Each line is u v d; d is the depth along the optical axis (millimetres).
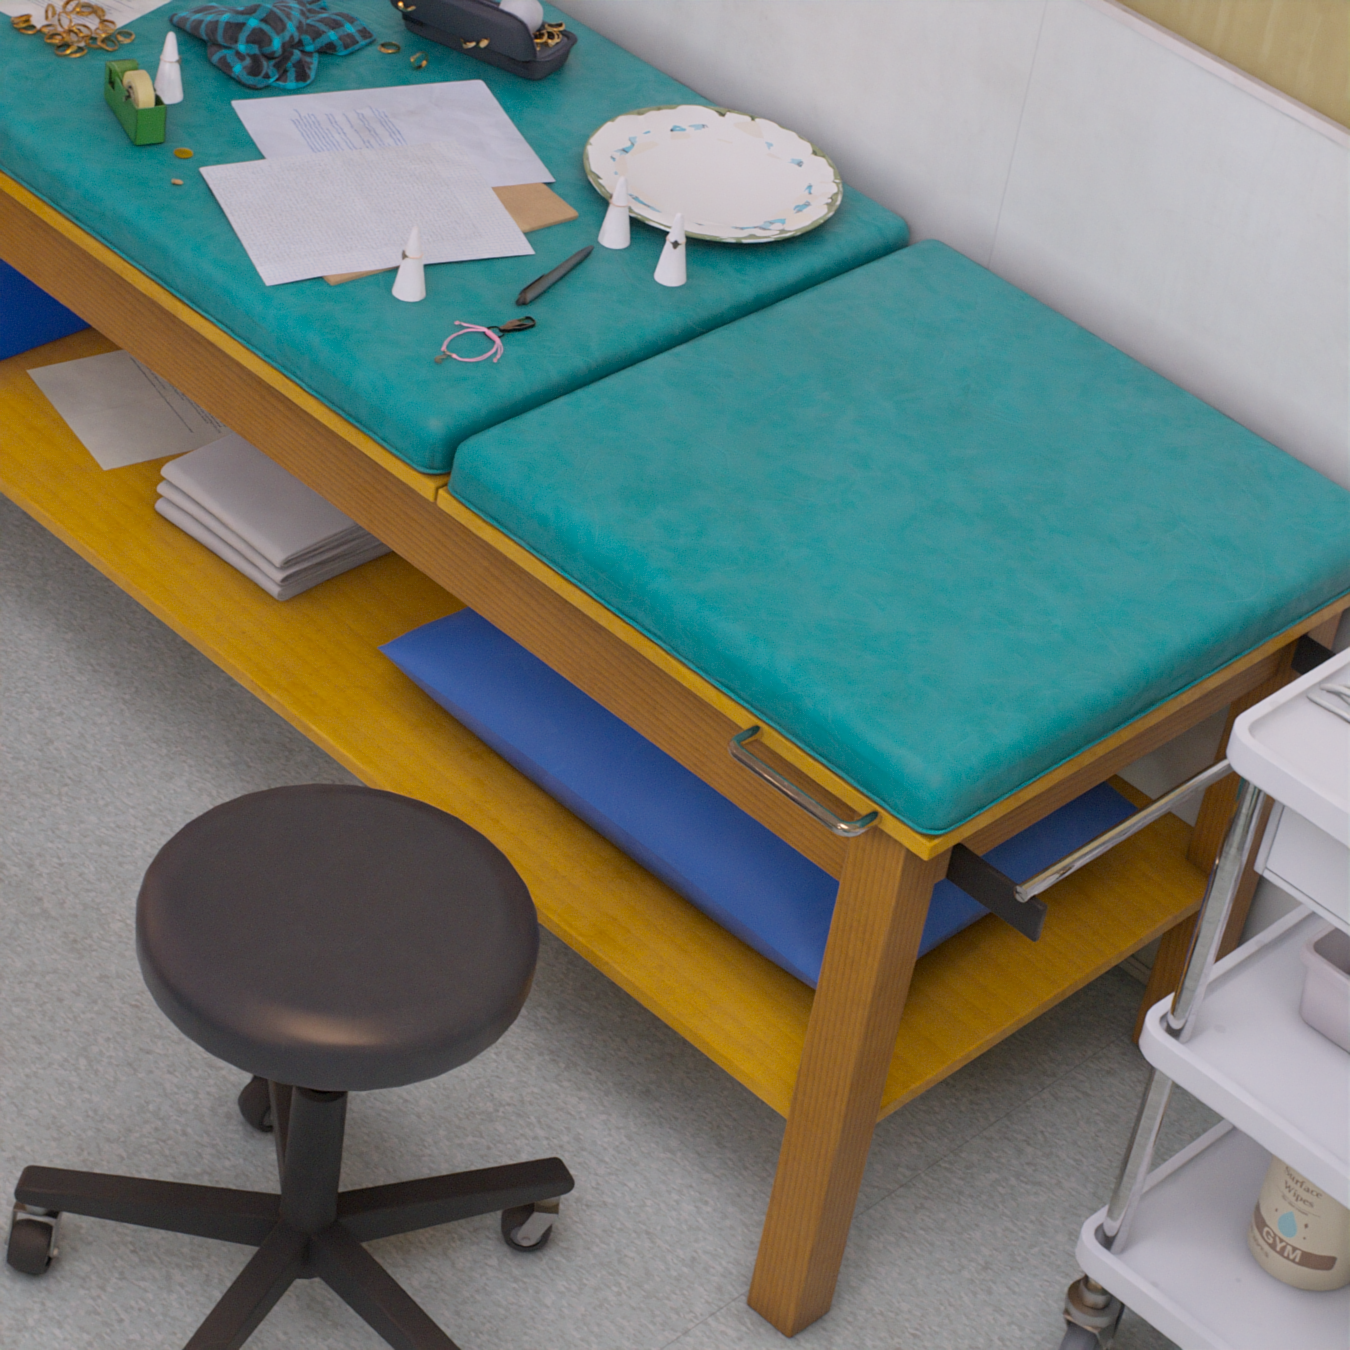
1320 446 3462
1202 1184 3378
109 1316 3328
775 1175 3340
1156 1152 3692
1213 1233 3328
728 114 3768
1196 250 3483
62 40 3724
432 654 3637
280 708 3666
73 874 3799
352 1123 3568
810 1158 3291
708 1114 3647
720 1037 3359
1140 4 3431
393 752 3621
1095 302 3602
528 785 3610
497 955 3024
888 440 3356
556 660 3320
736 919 3414
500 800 3585
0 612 4132
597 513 3202
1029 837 3511
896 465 3325
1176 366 3556
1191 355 3537
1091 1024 3833
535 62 3788
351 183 3575
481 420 3321
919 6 3624
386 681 3710
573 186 3645
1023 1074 3757
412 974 2988
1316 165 3341
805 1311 3411
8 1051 3580
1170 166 3468
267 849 3086
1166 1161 3683
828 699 3041
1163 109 3448
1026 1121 3702
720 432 3329
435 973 2993
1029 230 3630
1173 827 3698
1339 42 3280
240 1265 3400
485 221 3559
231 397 3540
